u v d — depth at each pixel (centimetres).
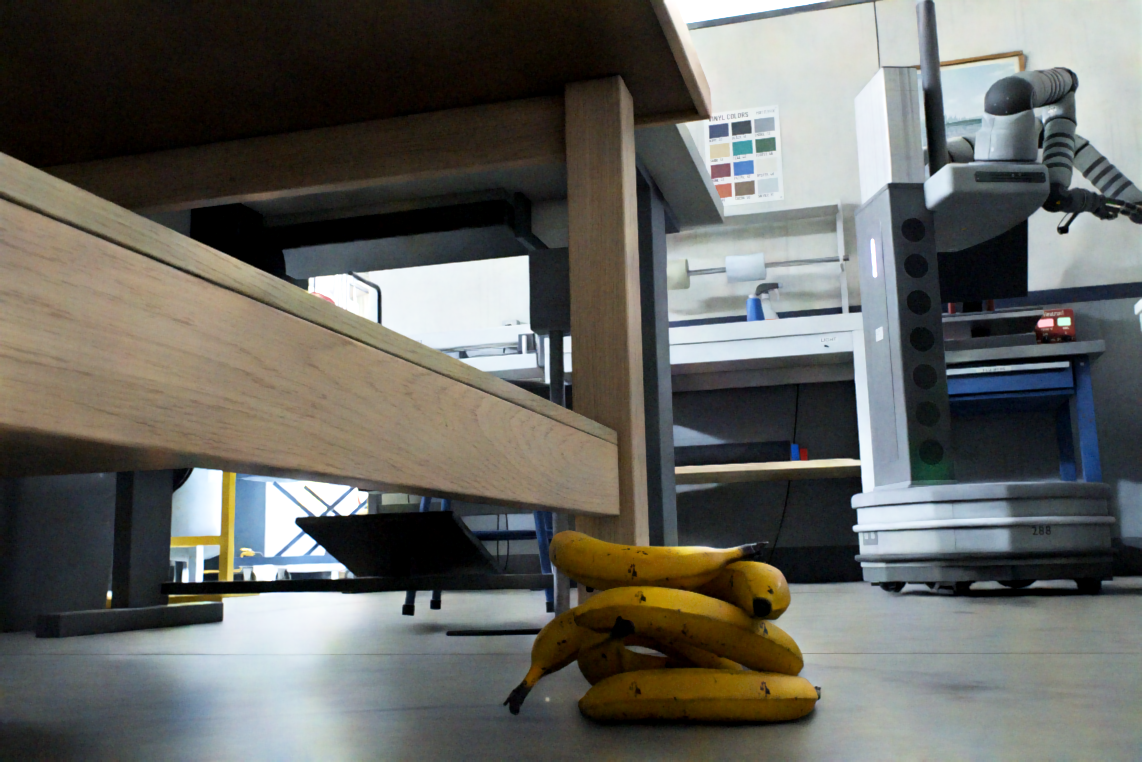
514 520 470.6
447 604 291.4
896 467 279.3
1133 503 405.6
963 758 56.5
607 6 129.7
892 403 281.0
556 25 134.0
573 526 463.0
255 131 164.1
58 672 118.9
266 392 59.8
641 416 145.3
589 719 73.7
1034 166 272.9
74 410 45.4
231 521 427.8
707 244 465.7
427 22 132.5
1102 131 428.6
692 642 70.5
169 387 51.6
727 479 423.4
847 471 397.9
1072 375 363.9
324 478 68.4
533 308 152.3
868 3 462.4
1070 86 301.1
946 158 297.3
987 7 448.4
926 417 274.2
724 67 475.8
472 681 99.3
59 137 164.5
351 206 198.9
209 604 223.5
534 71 146.4
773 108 466.6
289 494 613.3
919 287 279.9
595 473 127.7
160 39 135.0
